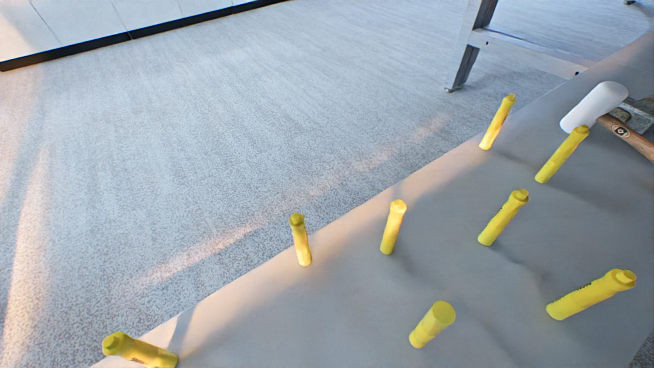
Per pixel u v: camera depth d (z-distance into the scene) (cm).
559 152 46.5
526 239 43.9
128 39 191.6
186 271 73.9
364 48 162.4
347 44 167.5
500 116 52.2
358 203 86.1
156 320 65.9
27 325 66.8
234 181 95.4
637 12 176.2
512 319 36.4
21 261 78.8
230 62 159.6
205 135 114.0
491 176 53.2
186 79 148.3
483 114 113.2
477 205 48.8
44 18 159.8
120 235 82.9
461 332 35.7
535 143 58.7
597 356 33.2
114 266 76.1
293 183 93.2
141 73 156.3
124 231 83.8
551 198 49.0
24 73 165.0
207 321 38.3
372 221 47.8
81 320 66.9
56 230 85.5
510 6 196.2
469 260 42.1
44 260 78.6
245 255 76.2
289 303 39.3
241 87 139.2
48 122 127.2
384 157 99.3
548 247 42.8
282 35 183.0
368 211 49.2
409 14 196.6
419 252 43.4
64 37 169.2
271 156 103.0
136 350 28.3
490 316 36.7
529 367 32.8
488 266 41.3
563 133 60.3
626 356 33.0
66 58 176.9
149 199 92.0
